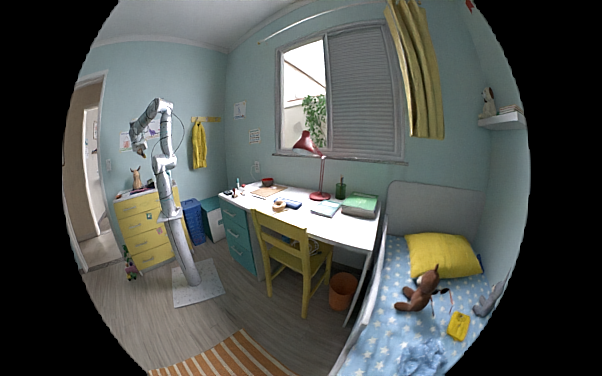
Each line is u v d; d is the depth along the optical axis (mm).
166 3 420
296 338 624
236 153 1941
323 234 662
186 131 1553
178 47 1132
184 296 757
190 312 644
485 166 400
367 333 314
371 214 751
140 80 835
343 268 1238
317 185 1291
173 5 508
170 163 823
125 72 598
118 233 708
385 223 828
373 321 357
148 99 1009
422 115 595
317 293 1010
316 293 1011
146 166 1121
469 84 385
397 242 810
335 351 498
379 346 241
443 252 434
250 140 1722
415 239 642
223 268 1228
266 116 1517
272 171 1581
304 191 1276
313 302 923
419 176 791
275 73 1378
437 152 684
